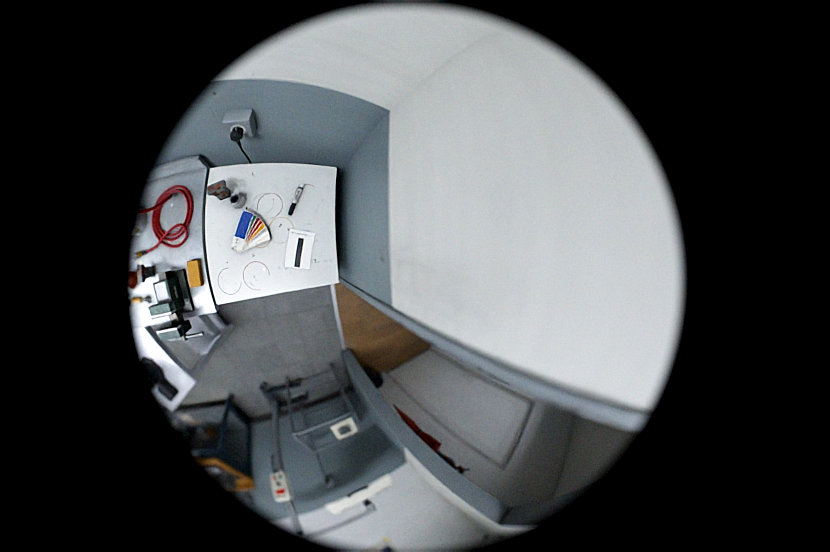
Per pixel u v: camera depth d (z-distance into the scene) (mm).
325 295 1453
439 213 247
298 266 493
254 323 982
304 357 1347
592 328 89
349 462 759
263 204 361
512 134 117
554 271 126
